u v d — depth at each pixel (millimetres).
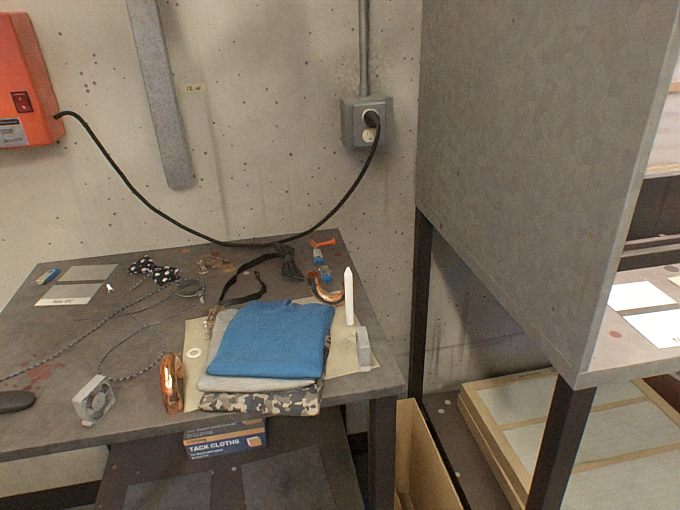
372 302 1303
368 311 846
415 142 1105
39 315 876
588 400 624
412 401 1267
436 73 920
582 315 572
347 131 1005
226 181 1066
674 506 1028
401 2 958
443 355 1449
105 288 950
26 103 838
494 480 1198
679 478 1085
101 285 959
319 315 779
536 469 729
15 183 986
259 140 1037
